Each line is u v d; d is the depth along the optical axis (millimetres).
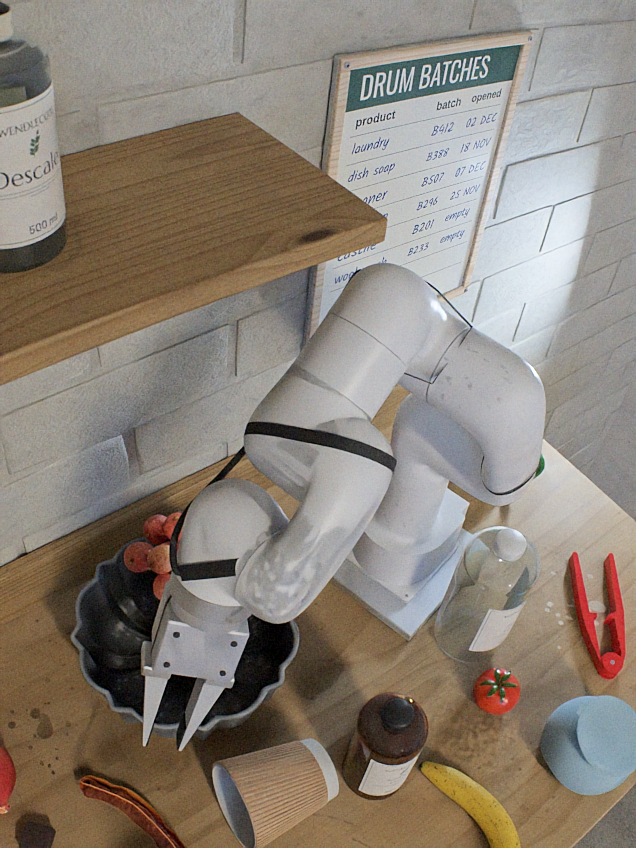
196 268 537
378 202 919
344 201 620
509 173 1069
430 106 866
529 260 1264
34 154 464
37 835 767
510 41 868
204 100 690
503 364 666
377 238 616
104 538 977
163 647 655
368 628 1014
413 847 821
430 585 1052
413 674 974
